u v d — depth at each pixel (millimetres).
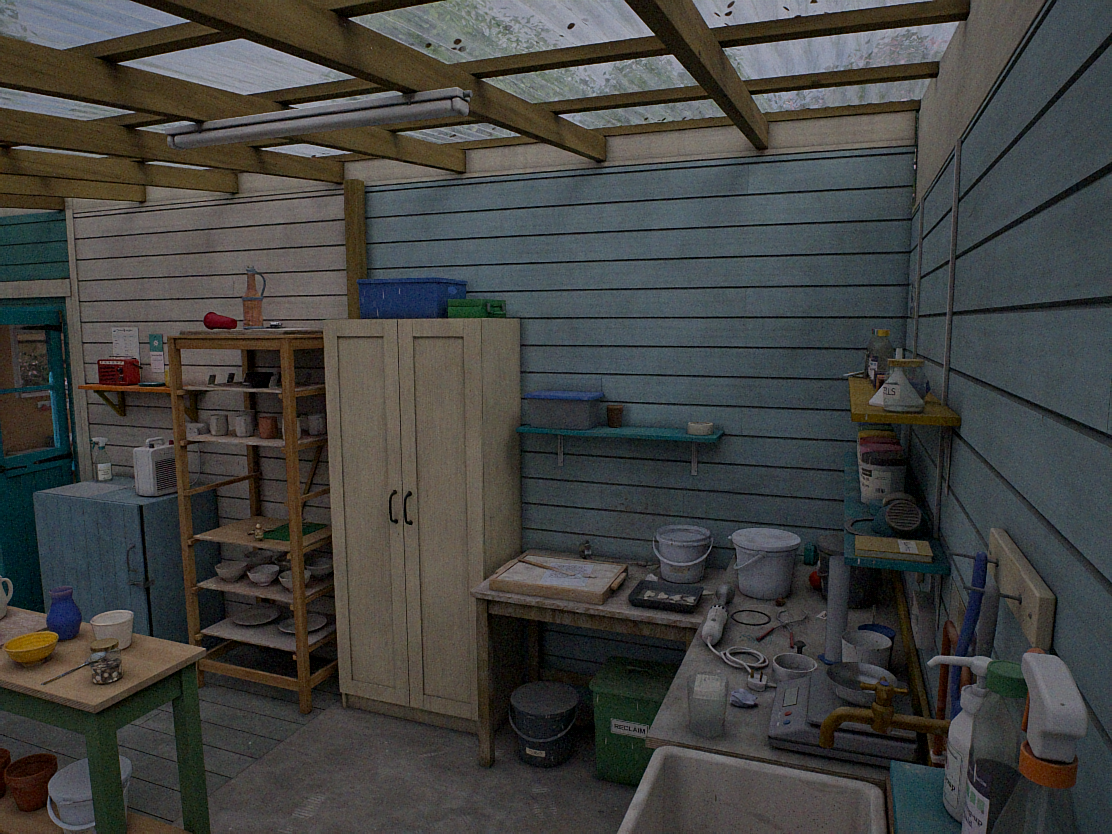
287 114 1894
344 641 3410
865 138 2777
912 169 2722
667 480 3197
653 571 3131
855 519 1818
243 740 3197
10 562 4089
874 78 2203
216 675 3795
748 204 2942
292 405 3248
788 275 2922
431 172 3428
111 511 3723
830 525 2981
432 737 3233
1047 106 890
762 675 1912
